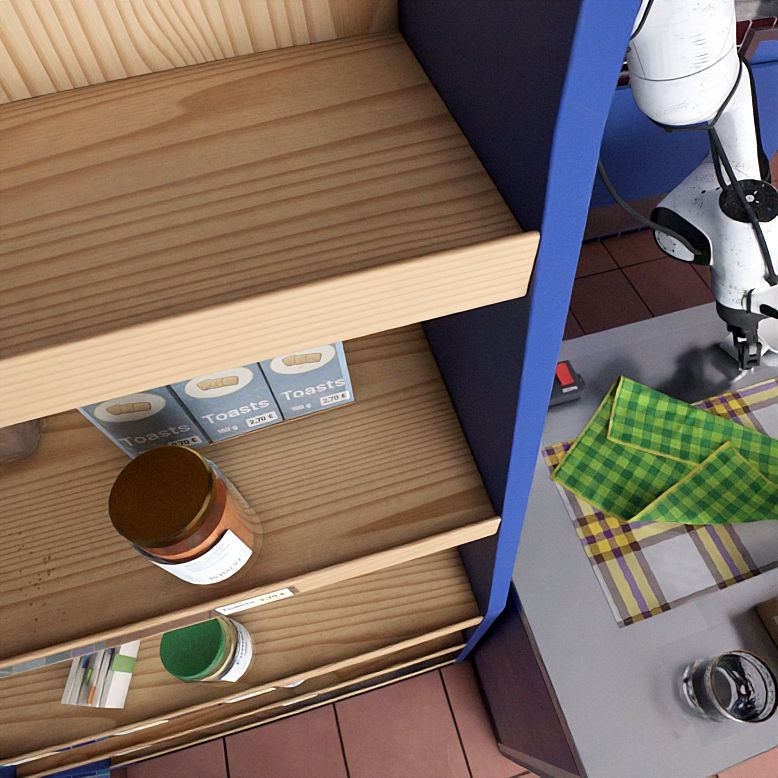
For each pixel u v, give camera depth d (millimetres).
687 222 716
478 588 718
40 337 249
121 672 693
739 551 748
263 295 243
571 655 685
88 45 352
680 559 745
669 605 713
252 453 544
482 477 524
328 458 539
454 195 295
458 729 1377
